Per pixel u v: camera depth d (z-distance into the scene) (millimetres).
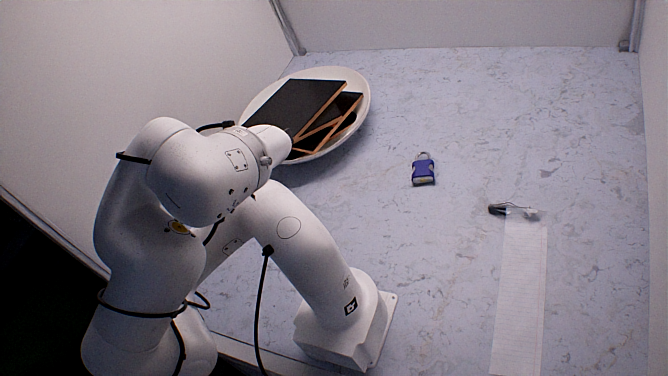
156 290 430
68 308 1083
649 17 803
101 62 810
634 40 934
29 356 997
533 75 1002
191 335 526
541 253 722
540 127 897
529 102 951
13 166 684
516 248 743
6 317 1547
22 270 1593
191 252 442
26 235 1039
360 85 1089
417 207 863
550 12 983
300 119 1001
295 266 544
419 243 810
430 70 1126
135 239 429
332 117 977
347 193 942
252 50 1200
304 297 620
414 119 1026
